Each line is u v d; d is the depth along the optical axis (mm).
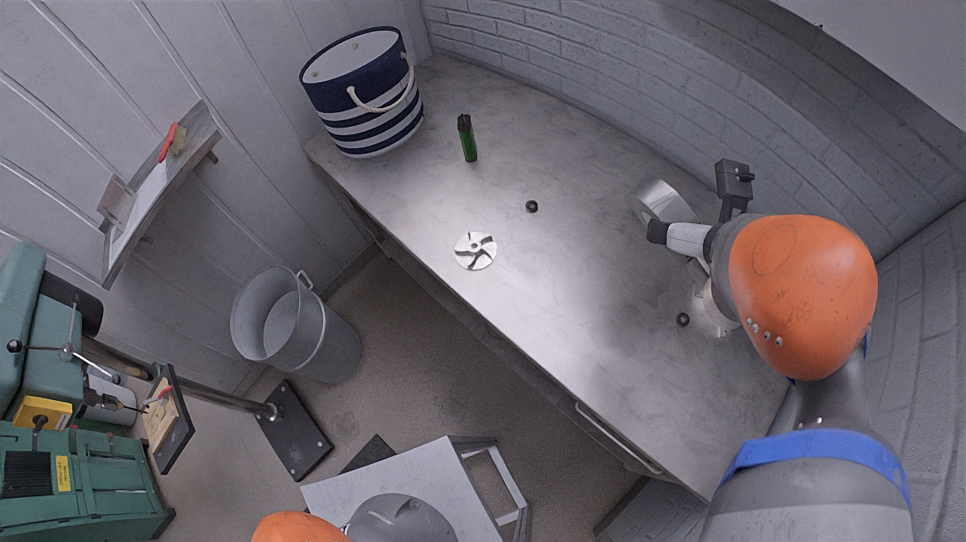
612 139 982
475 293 822
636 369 705
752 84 534
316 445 1498
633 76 803
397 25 1126
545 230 871
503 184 945
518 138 1016
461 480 623
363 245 1866
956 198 218
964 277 181
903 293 324
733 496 125
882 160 338
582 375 716
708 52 566
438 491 616
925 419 173
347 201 1586
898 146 288
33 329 300
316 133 1217
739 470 140
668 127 850
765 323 191
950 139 190
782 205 689
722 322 693
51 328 355
